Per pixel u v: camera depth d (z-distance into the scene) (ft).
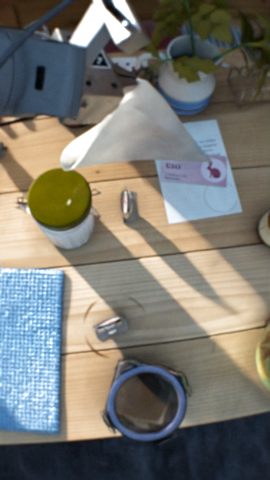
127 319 2.358
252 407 2.231
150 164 2.591
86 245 2.462
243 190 2.553
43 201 1.995
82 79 1.043
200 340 2.329
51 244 2.463
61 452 4.393
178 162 2.591
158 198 2.536
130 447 4.415
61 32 1.258
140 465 4.361
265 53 2.120
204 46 2.366
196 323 2.353
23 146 2.621
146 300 2.385
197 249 2.459
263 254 2.453
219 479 4.309
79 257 2.445
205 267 2.433
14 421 2.185
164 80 2.481
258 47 2.165
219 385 2.265
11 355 2.284
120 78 1.416
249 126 2.668
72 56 0.995
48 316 2.342
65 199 1.997
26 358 2.284
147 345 2.328
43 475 4.319
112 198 2.534
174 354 2.310
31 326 2.329
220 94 2.728
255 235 2.482
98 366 2.292
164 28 2.377
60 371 2.283
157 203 2.528
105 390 2.259
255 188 2.557
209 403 2.240
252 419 4.486
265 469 4.328
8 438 2.182
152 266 2.434
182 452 4.398
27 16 3.819
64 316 2.360
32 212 1.986
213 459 4.372
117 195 2.539
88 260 2.441
